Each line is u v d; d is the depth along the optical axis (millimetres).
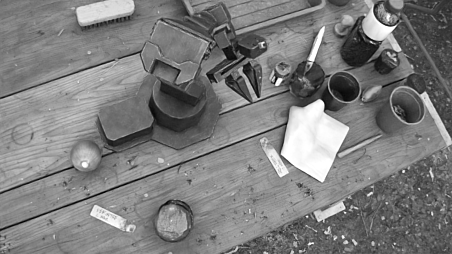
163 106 1127
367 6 1446
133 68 1239
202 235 1120
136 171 1147
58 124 1153
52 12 1257
